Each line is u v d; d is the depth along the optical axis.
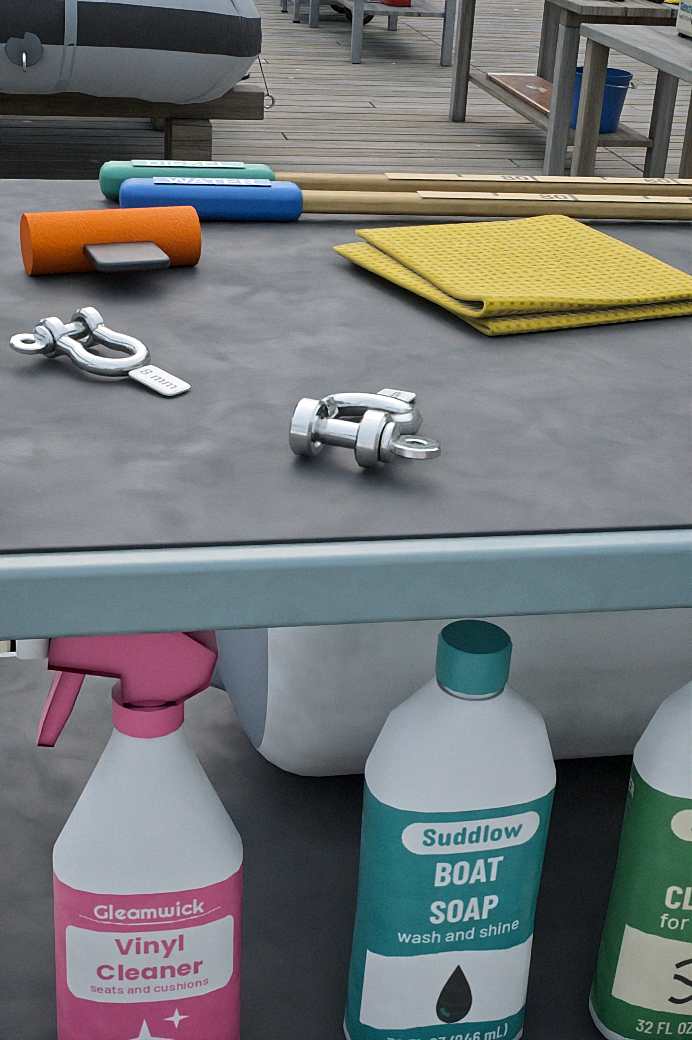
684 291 0.750
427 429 0.596
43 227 0.742
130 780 0.647
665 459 0.582
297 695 0.877
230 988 0.709
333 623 0.505
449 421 0.605
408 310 0.739
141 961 0.680
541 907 0.875
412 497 0.536
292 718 0.886
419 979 0.721
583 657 0.899
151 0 3.939
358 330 0.706
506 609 0.515
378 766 0.684
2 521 0.500
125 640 0.624
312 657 0.867
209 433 0.580
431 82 7.211
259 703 0.901
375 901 0.707
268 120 6.102
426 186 0.938
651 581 0.522
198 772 0.665
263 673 0.887
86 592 0.481
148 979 0.685
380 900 0.705
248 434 0.581
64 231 0.745
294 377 0.642
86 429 0.576
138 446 0.564
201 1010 0.702
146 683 0.635
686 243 0.891
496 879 0.702
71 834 0.667
